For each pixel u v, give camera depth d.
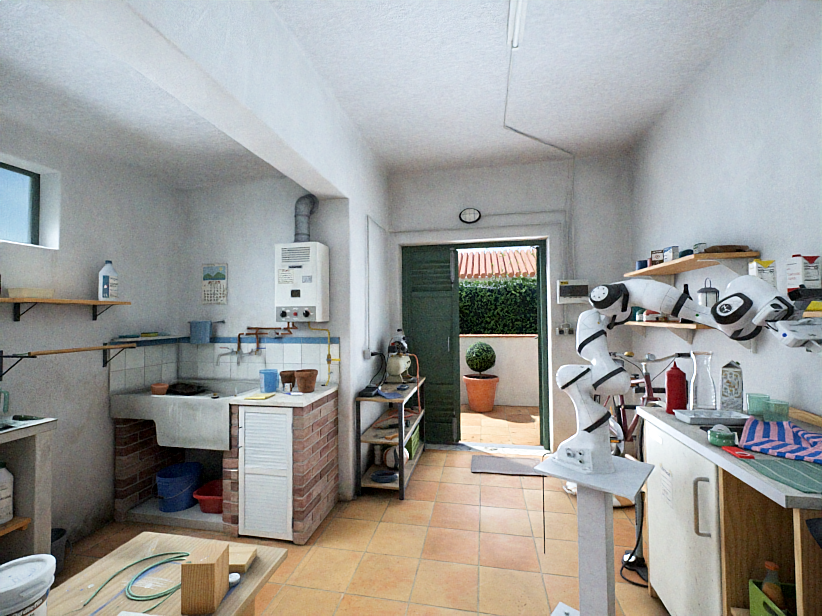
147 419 2.682
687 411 1.623
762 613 1.116
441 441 3.997
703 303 1.946
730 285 1.203
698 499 1.357
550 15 1.857
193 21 1.295
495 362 5.622
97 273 2.439
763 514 1.203
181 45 1.240
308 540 2.260
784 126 1.687
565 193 3.592
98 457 2.425
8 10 1.312
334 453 2.677
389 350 3.378
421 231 3.863
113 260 2.544
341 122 2.667
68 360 2.259
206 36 1.356
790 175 1.659
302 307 2.624
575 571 1.964
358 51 2.093
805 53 1.576
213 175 2.853
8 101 1.857
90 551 2.175
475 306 6.398
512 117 2.817
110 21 1.114
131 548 0.986
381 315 3.637
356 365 2.902
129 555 0.957
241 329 2.956
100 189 2.465
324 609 1.727
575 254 3.561
